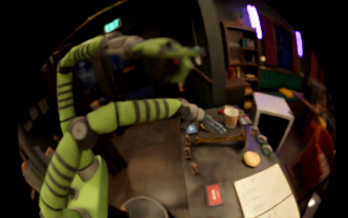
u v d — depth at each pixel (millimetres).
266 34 1150
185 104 441
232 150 611
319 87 1015
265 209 311
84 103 1002
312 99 895
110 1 658
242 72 1933
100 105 2232
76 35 957
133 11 1018
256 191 391
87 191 404
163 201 1307
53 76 558
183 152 675
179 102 427
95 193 395
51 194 133
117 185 1568
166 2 964
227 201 415
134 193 1441
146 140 2236
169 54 173
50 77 526
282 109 874
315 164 523
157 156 1892
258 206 336
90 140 255
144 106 351
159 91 2200
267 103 996
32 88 679
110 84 2008
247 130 696
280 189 343
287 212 238
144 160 1875
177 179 1519
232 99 1125
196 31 786
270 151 530
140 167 1779
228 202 410
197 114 477
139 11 1045
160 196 1366
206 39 659
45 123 1294
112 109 291
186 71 221
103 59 1659
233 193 435
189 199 464
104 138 1357
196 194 476
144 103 354
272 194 347
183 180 1492
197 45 945
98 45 195
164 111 392
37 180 180
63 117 356
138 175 1668
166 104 393
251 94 1986
